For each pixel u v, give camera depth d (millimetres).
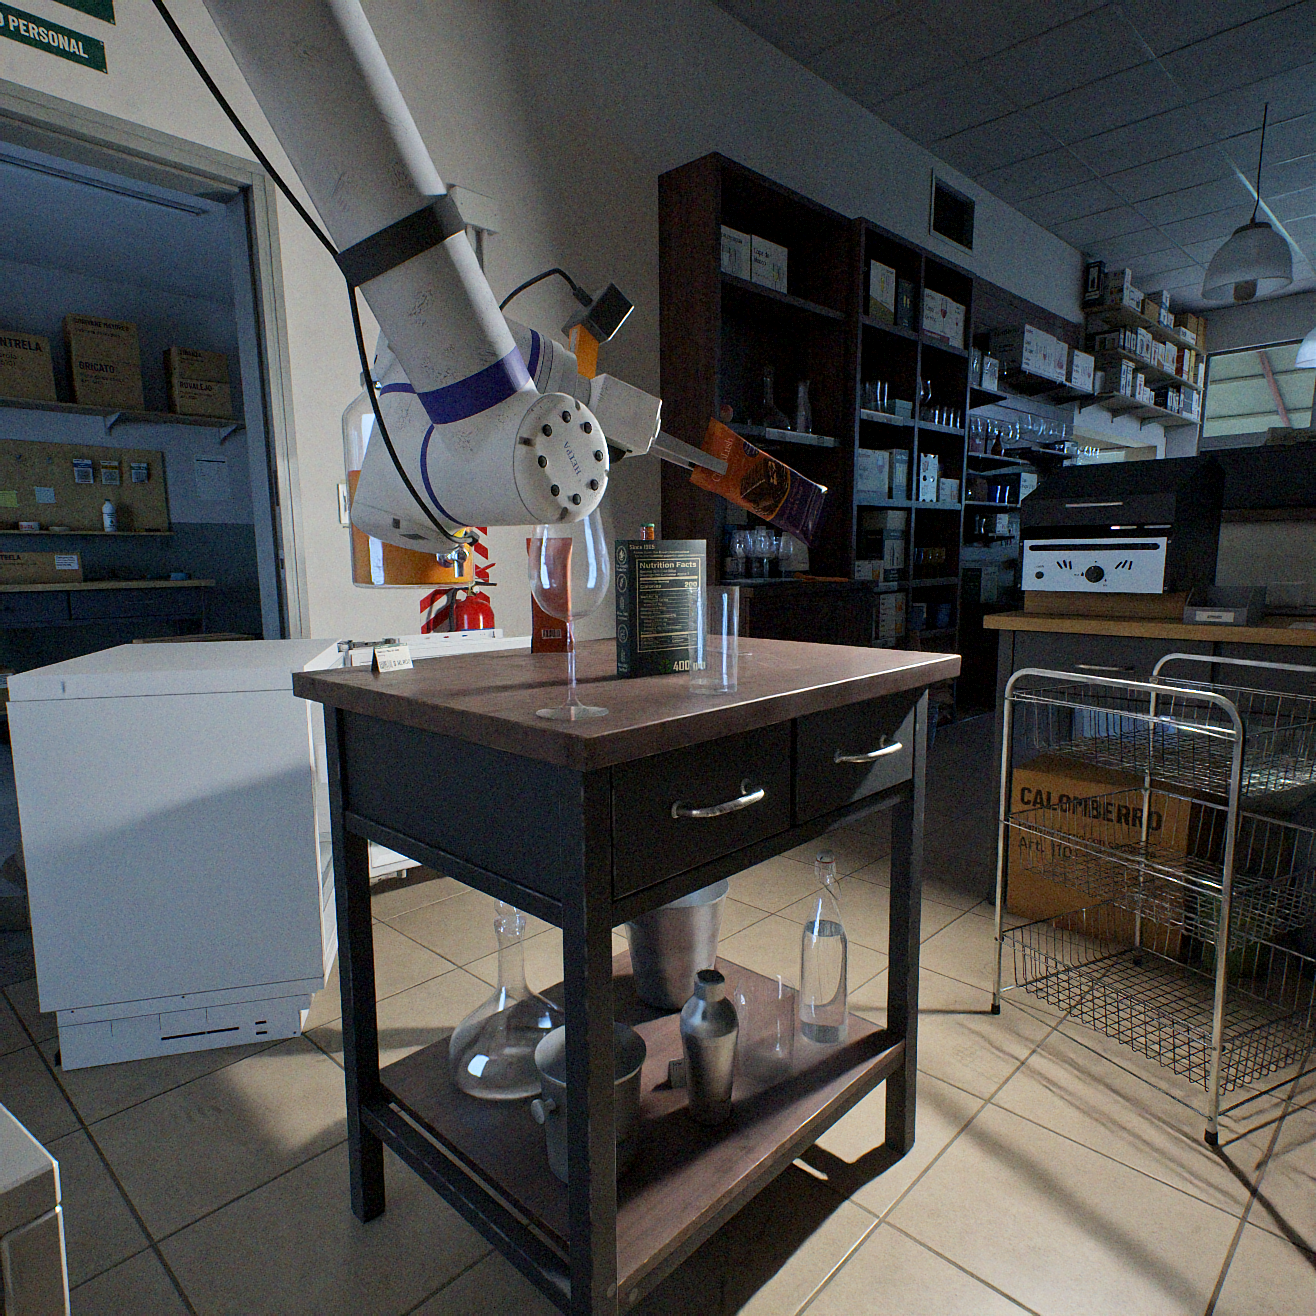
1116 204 5805
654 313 3525
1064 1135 1573
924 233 5011
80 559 4998
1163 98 4464
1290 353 8618
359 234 578
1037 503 2351
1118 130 4783
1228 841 1480
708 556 3500
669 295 3494
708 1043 1230
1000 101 4434
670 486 3603
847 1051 1444
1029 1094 1685
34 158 3754
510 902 1006
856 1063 1411
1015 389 6077
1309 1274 1293
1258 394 9470
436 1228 1370
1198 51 4060
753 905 2556
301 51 523
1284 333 8155
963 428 4869
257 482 2609
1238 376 9188
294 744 1814
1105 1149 1538
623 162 3335
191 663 1857
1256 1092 1700
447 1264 1303
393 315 609
